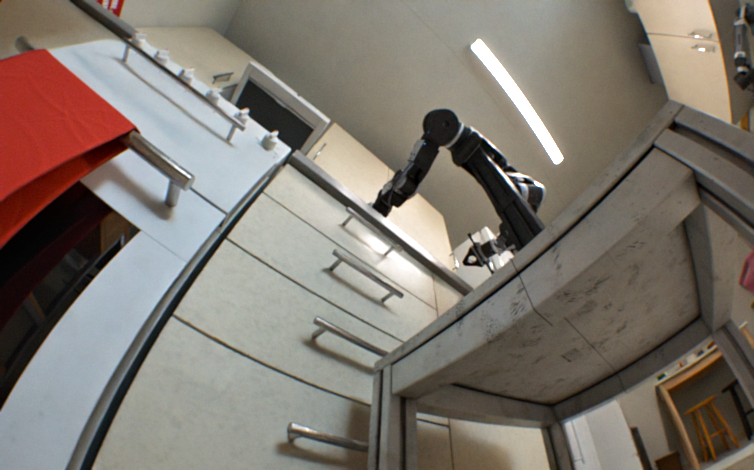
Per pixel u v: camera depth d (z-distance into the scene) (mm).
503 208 536
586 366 318
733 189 69
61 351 118
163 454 154
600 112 1673
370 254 595
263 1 1332
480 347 198
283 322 343
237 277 330
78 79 173
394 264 643
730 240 121
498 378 324
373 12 1412
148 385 181
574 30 1337
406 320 543
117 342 162
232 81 1060
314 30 1482
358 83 1715
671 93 1182
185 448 172
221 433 205
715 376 1160
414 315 574
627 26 1218
